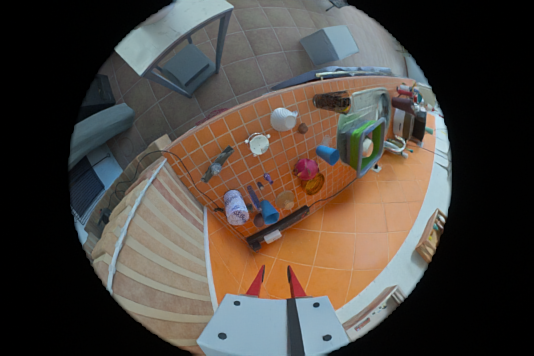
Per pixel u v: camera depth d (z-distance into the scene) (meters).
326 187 0.709
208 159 0.409
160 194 0.261
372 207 0.598
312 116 0.461
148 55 0.164
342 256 0.486
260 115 0.398
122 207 0.141
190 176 0.408
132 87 0.640
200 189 0.447
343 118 0.522
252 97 1.166
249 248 0.723
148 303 0.066
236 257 0.468
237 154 0.436
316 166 0.482
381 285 0.253
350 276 0.383
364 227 0.540
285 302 0.072
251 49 0.897
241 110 0.371
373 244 0.438
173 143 0.342
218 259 0.335
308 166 0.472
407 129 0.601
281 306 0.067
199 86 0.944
